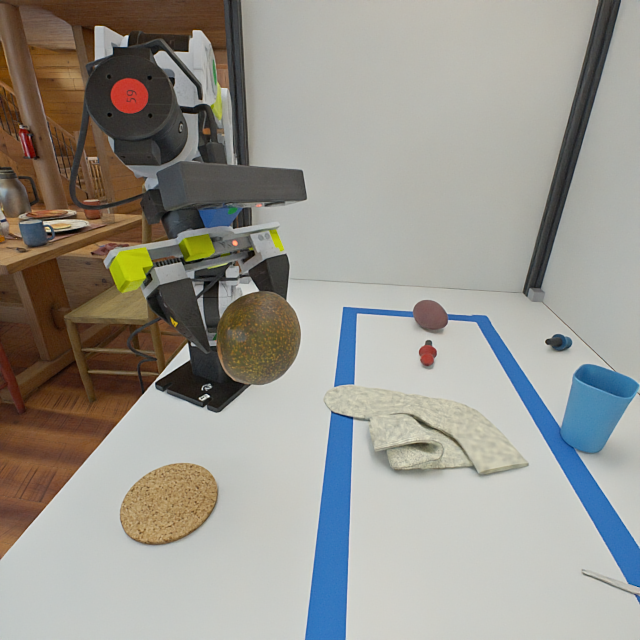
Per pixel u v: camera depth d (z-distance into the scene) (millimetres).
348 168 923
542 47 779
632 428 535
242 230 354
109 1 3804
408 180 919
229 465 462
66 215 2122
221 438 503
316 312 866
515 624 315
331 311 872
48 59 6670
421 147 885
